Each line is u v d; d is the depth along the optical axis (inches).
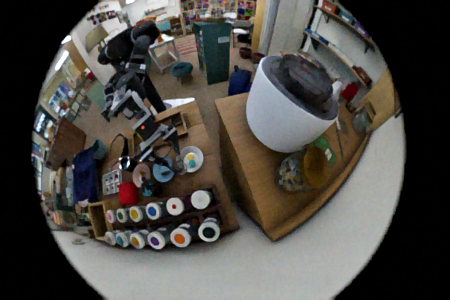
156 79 73.15
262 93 7.10
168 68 77.89
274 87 5.87
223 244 10.81
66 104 49.60
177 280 4.65
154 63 84.98
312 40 24.94
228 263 6.59
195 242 13.40
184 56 84.29
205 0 65.58
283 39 56.69
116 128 58.63
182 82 67.01
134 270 4.95
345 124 13.25
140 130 9.46
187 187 16.34
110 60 12.06
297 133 6.87
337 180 9.12
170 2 58.65
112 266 4.04
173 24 93.20
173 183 16.55
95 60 23.75
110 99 16.13
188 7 71.07
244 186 14.73
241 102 14.18
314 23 18.62
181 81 66.12
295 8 25.87
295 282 2.08
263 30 53.95
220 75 62.69
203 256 8.76
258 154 11.74
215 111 59.06
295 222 7.60
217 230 7.37
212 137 53.89
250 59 79.64
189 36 111.67
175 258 8.78
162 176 16.73
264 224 9.24
